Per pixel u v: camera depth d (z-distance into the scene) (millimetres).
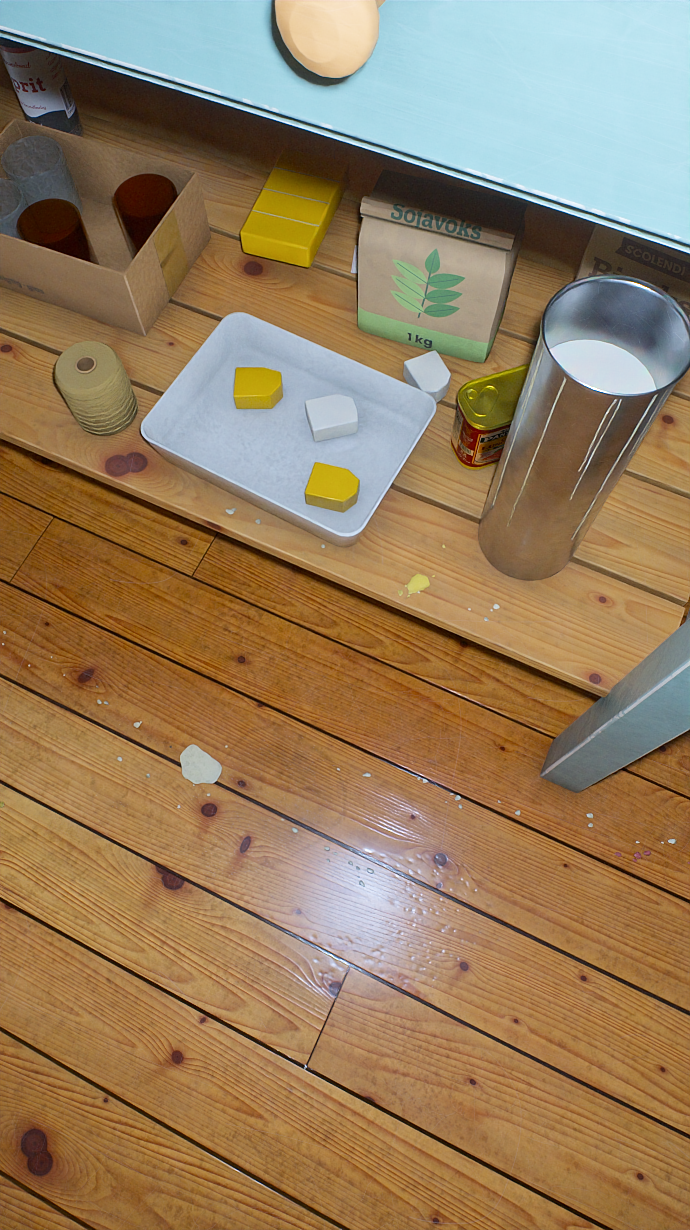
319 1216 774
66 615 1023
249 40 259
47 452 844
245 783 938
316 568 790
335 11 208
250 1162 791
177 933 876
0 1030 841
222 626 1015
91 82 1097
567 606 767
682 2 196
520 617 763
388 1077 820
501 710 968
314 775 941
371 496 813
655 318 548
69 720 970
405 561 787
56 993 853
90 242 953
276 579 1039
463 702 973
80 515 1079
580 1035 832
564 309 553
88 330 904
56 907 887
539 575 765
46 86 941
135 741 969
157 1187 784
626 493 814
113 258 942
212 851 909
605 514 805
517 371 776
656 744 676
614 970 856
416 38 234
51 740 961
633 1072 818
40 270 866
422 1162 790
